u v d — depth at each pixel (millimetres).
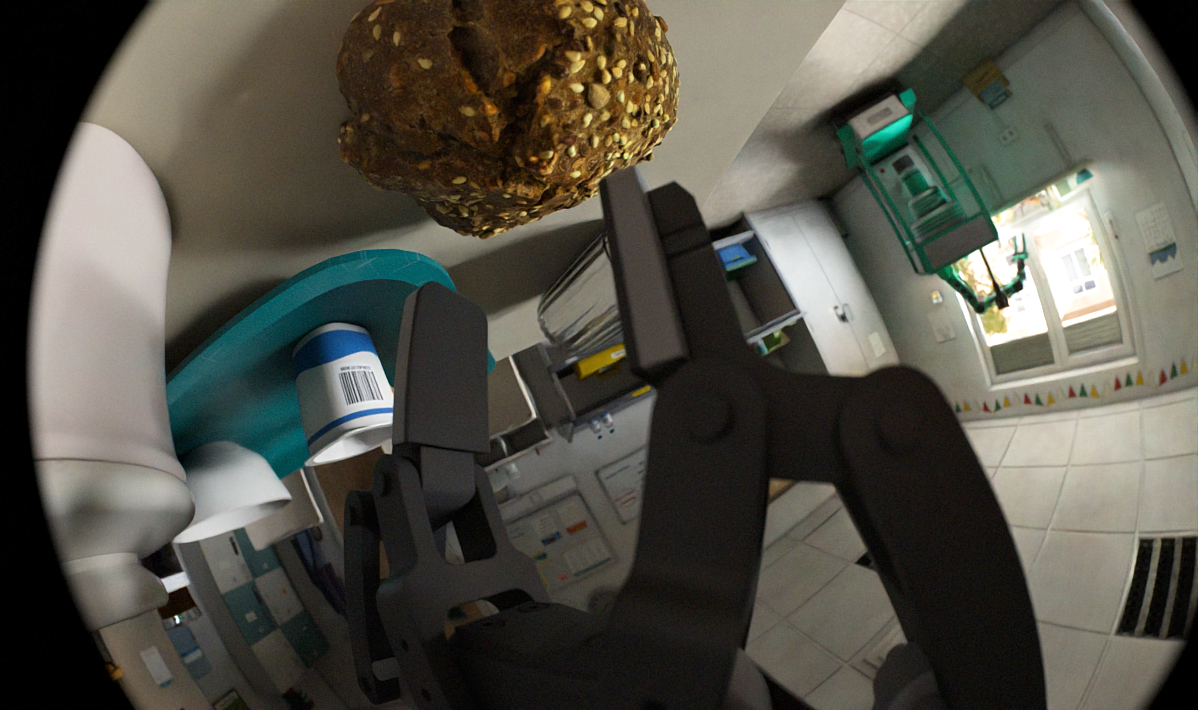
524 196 95
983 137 1297
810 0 78
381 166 71
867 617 1334
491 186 83
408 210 118
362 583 51
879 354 2584
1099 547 464
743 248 2462
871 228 2674
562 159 83
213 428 124
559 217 188
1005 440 1739
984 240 1107
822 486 2812
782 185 2192
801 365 2696
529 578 64
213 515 101
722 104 142
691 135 161
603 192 51
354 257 98
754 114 158
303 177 68
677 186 51
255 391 138
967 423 2354
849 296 2604
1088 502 697
